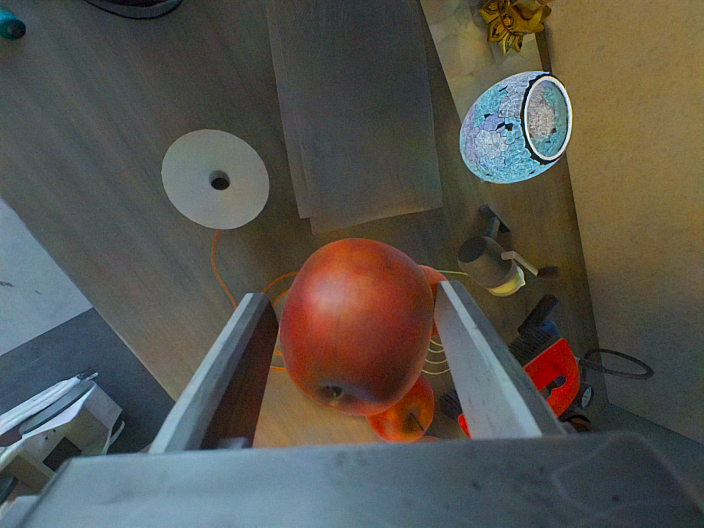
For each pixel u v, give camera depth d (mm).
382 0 214
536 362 303
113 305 190
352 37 217
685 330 389
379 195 257
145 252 194
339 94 228
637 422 512
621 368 499
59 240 174
